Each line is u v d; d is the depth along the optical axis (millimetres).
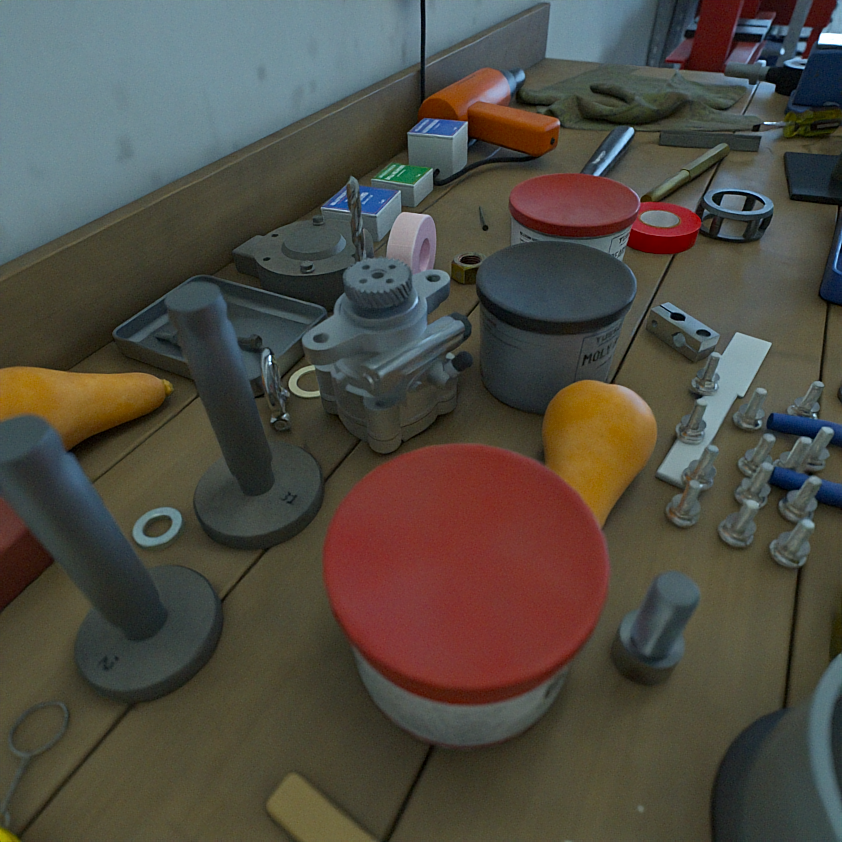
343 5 662
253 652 305
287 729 277
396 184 678
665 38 2227
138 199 508
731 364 457
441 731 249
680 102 857
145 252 512
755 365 455
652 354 474
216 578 338
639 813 249
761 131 806
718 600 318
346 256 526
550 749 267
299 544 353
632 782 257
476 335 501
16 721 281
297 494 363
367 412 376
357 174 747
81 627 304
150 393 424
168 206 518
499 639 219
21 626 320
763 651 297
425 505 265
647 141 819
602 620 311
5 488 213
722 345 479
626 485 343
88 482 238
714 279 553
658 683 285
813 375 449
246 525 347
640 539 347
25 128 420
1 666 304
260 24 570
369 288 345
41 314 449
